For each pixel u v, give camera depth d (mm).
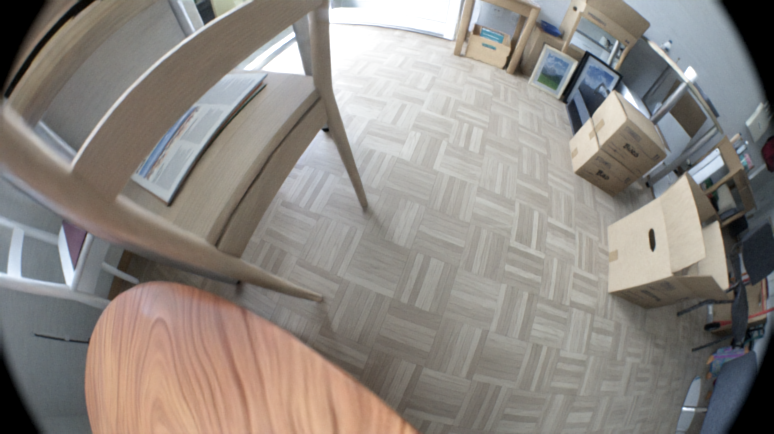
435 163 822
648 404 359
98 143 61
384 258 686
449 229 723
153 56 447
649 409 343
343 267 674
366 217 737
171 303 231
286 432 180
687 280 267
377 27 1343
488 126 913
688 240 270
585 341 555
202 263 221
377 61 1110
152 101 86
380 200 760
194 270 433
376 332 603
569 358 539
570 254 685
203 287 631
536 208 757
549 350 559
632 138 510
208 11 1329
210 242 240
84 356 307
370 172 803
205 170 276
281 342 225
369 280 660
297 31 467
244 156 283
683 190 305
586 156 744
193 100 117
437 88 1010
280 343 224
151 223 133
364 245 701
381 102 955
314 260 681
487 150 856
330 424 189
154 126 97
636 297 534
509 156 849
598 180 778
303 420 189
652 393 379
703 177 510
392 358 574
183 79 100
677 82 501
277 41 1307
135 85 69
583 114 838
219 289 633
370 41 1229
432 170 810
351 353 578
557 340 569
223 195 259
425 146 853
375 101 958
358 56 1138
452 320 614
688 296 315
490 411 496
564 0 707
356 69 1074
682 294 335
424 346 586
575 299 620
